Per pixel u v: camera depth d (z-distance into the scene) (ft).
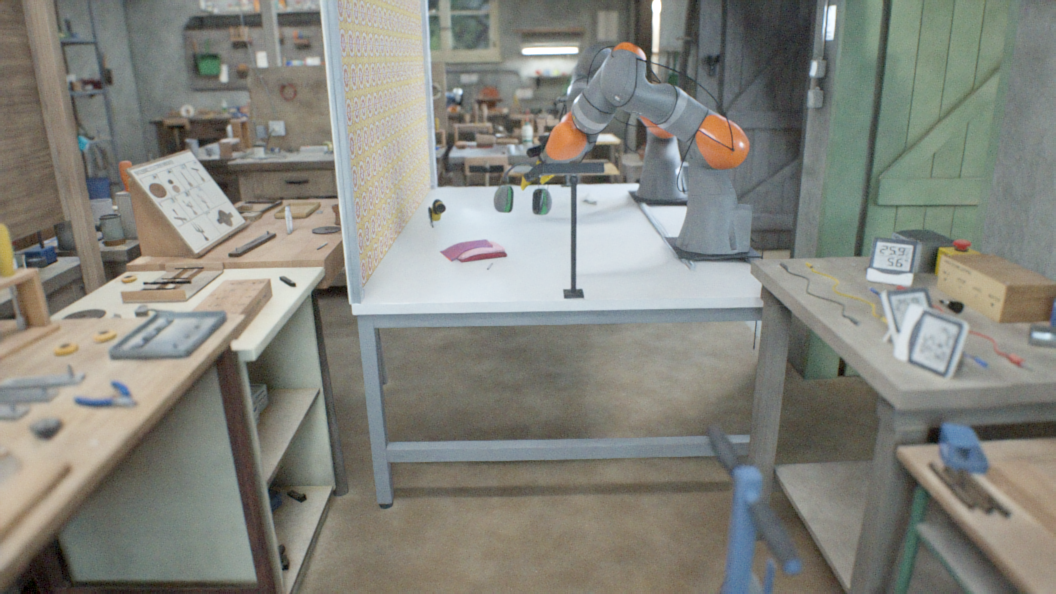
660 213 10.329
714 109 16.124
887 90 9.009
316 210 9.014
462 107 25.480
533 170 8.788
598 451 7.342
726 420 9.253
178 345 4.240
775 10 15.327
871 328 4.700
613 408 9.635
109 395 3.631
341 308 13.662
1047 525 3.134
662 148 10.858
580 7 24.479
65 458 3.038
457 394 10.113
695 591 6.289
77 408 3.492
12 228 5.848
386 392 10.204
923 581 5.208
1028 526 3.175
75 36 20.515
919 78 8.953
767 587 3.649
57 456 3.054
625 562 6.685
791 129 16.129
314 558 6.791
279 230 7.997
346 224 6.502
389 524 7.295
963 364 4.124
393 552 6.873
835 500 6.231
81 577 5.605
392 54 9.034
